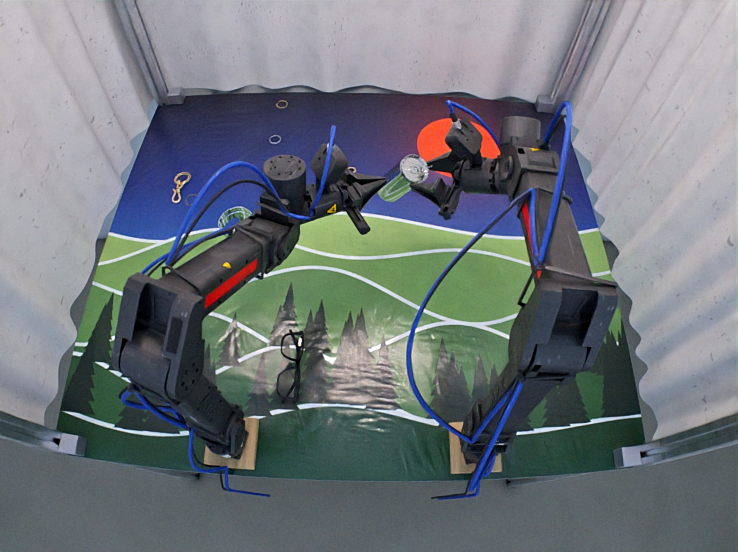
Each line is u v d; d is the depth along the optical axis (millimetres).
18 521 1344
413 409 824
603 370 864
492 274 963
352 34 1088
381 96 1224
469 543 1406
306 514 1443
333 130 596
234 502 1451
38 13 662
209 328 888
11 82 637
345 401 828
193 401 518
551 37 1048
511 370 543
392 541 1408
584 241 1012
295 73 1205
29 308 718
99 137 953
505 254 988
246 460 756
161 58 1126
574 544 1395
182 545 1368
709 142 664
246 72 1202
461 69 1176
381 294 934
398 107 1204
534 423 814
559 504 1465
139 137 1402
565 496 1478
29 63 664
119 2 894
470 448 713
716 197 638
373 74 1213
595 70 1032
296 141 1133
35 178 725
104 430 780
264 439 790
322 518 1439
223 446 703
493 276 961
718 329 648
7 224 674
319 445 789
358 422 810
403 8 1006
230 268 514
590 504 1461
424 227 1016
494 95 1225
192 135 1142
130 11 920
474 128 651
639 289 907
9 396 683
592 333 441
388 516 1448
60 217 812
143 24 982
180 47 1107
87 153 891
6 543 1302
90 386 819
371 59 1169
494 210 1045
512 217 1037
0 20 578
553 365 462
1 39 590
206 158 1102
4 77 618
